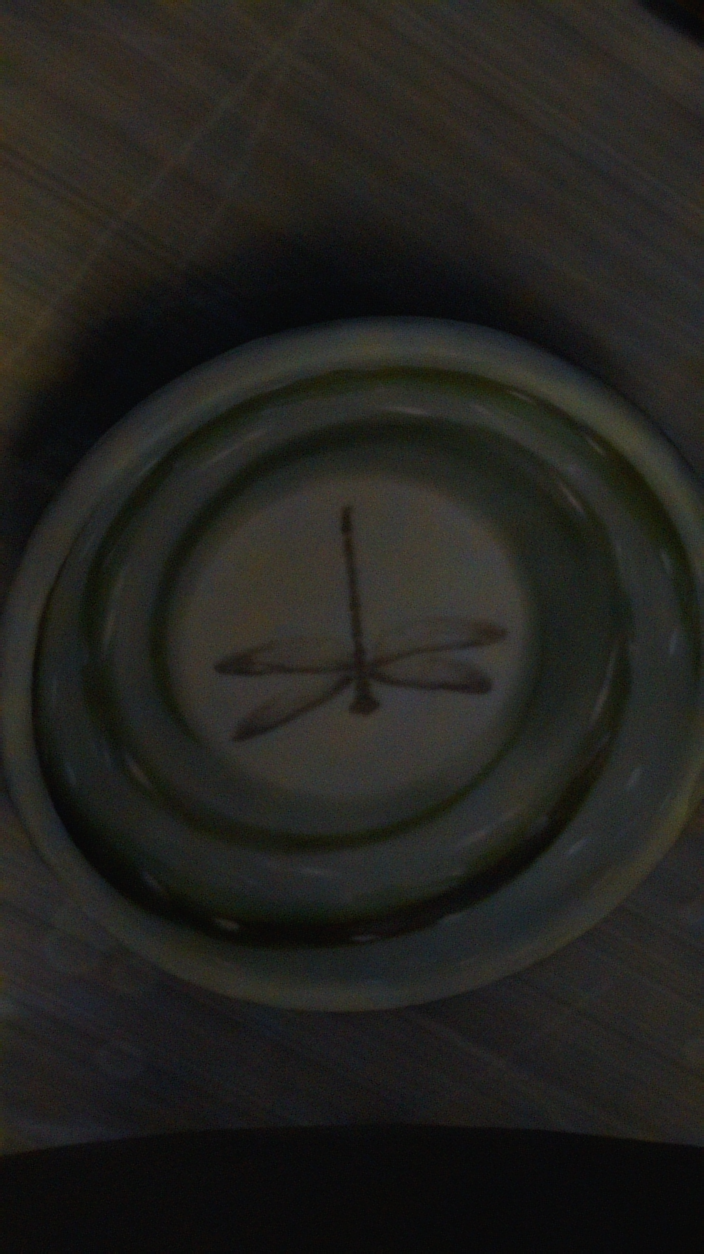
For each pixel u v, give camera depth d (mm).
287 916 364
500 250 347
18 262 338
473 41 336
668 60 341
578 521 352
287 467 345
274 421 340
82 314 342
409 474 348
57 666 343
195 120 335
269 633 354
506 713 364
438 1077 396
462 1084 397
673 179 347
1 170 333
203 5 329
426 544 353
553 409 337
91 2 327
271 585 351
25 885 373
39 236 337
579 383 331
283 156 338
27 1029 382
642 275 352
